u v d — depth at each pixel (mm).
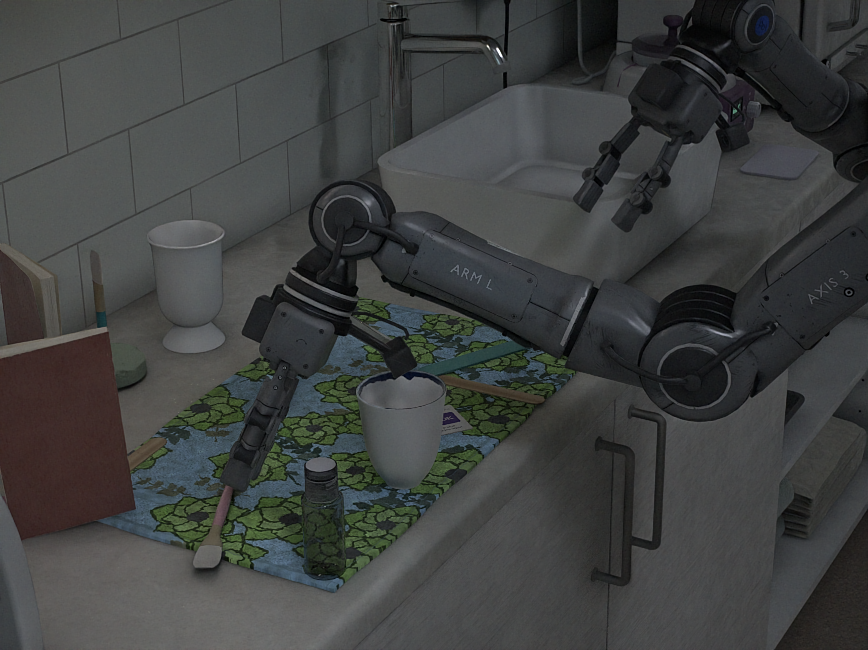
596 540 1843
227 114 2037
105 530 1488
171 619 1361
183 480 1560
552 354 1424
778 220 2169
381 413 1486
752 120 2443
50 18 1738
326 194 1417
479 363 1773
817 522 2986
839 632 2898
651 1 2609
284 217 2188
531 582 1706
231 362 1798
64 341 1412
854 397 3173
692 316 1370
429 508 1516
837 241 1311
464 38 2083
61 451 1453
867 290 1322
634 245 1959
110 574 1423
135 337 1859
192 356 1812
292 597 1388
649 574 2019
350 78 2262
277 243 2109
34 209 1772
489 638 1641
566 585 1791
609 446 1780
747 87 2399
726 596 2320
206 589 1401
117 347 1788
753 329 1357
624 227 1705
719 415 1392
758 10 1696
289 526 1483
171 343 1827
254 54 2061
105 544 1467
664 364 1380
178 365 1793
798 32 2515
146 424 1671
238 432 1644
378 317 1469
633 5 2626
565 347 1415
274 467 1580
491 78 2616
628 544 1815
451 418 1660
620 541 1910
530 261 1425
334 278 1423
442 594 1530
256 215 2131
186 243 1839
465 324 1868
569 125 2273
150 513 1506
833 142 1901
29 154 1750
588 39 2900
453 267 1416
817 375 2893
